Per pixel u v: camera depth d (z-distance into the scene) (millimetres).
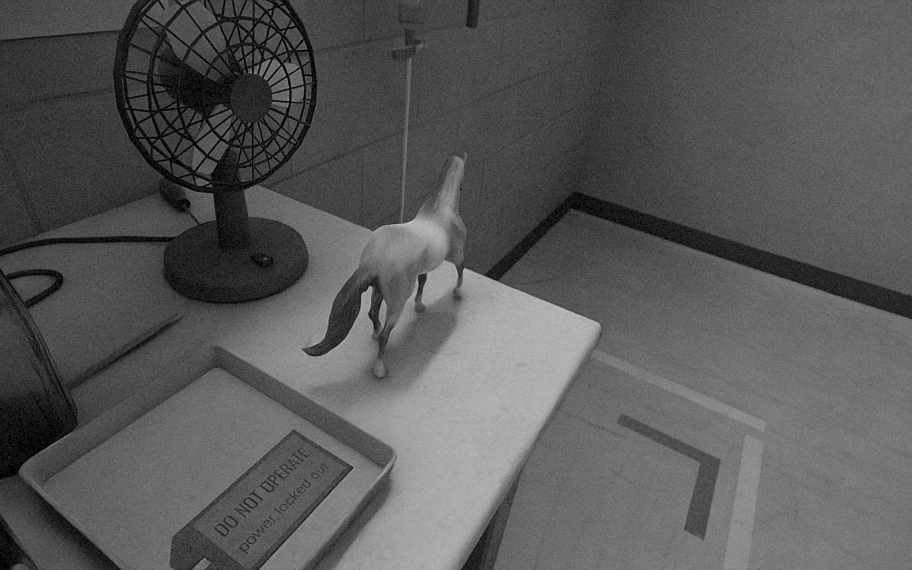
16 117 575
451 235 497
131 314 522
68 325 502
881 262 2233
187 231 612
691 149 2413
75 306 524
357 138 1085
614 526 1356
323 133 993
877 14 1903
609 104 2510
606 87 2483
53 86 593
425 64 1193
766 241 2424
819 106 2102
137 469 381
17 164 592
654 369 1860
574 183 2736
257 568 331
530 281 2243
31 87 576
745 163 2325
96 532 343
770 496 1474
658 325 2071
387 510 377
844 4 1934
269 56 824
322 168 1028
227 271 552
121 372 460
